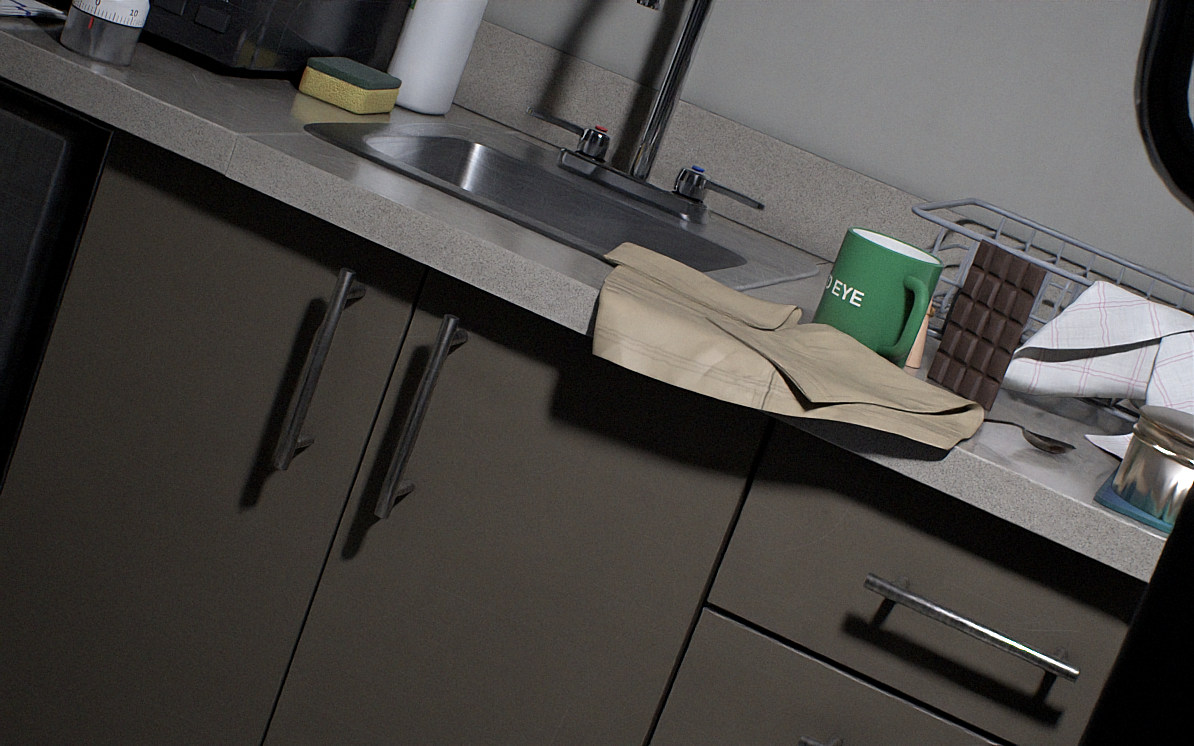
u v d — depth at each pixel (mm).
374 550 2026
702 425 1922
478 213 2025
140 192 2063
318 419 2030
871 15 2433
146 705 2112
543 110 2406
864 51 2439
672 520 1938
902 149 2437
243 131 2002
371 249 1999
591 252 2023
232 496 2064
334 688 2051
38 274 2134
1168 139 479
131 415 2088
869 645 1896
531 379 1965
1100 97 2368
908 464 1830
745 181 2477
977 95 2407
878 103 2440
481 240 1924
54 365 2108
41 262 2131
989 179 2411
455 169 2350
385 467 2015
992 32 2395
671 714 1955
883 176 2446
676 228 2305
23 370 2177
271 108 2153
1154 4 479
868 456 1840
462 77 2565
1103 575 1831
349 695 2047
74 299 2095
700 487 1928
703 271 2296
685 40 2341
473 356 1979
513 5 2555
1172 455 1799
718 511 1925
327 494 2034
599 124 2522
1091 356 2050
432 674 2020
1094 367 2045
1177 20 476
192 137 1997
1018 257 1989
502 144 2398
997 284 2000
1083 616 1839
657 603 1949
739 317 1973
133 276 2074
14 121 2114
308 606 2054
